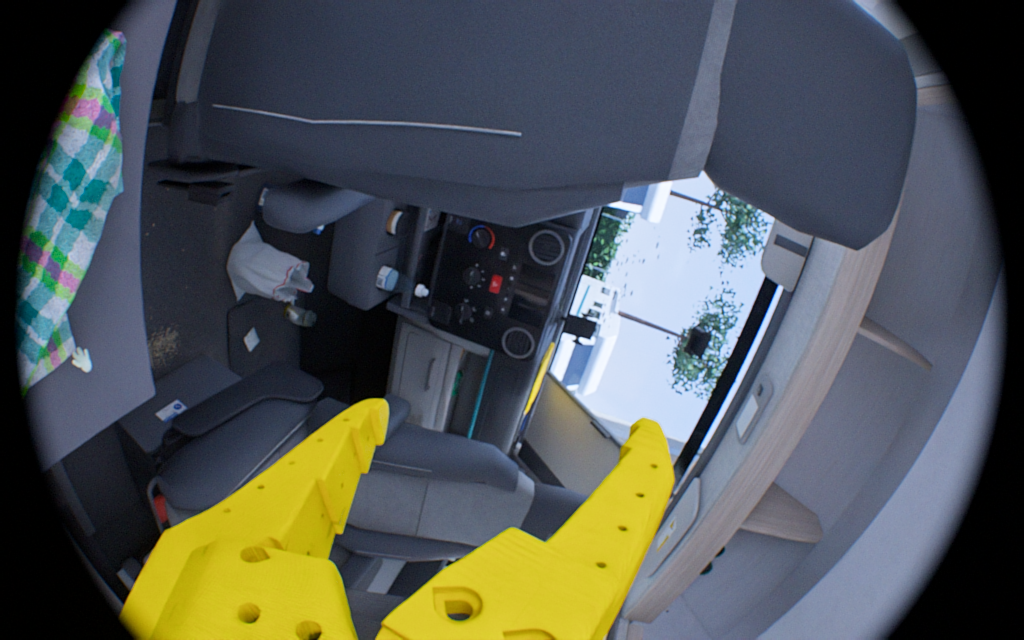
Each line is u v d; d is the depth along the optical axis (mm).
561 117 308
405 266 1469
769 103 274
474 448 1107
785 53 255
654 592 1136
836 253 776
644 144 304
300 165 434
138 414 837
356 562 1122
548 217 372
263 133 393
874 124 253
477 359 1664
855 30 227
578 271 1644
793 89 264
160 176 801
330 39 336
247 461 778
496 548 53
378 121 347
